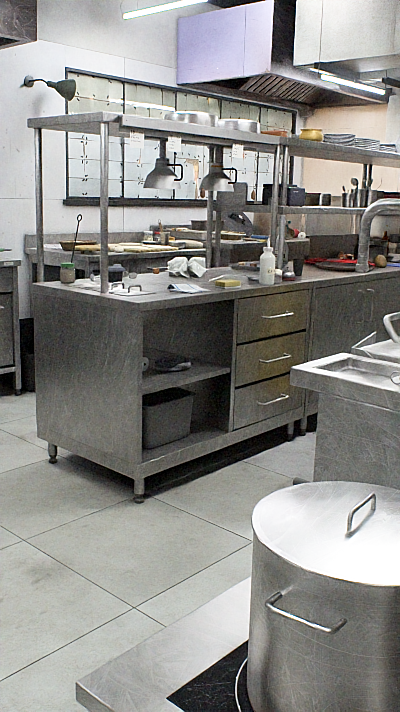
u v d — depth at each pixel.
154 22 5.484
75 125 2.766
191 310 3.212
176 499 2.892
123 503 2.839
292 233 6.349
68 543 2.499
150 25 5.459
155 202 5.787
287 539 0.998
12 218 4.848
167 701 1.103
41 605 2.114
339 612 0.916
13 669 1.821
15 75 4.666
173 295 2.805
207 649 1.236
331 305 3.641
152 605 2.134
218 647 1.242
